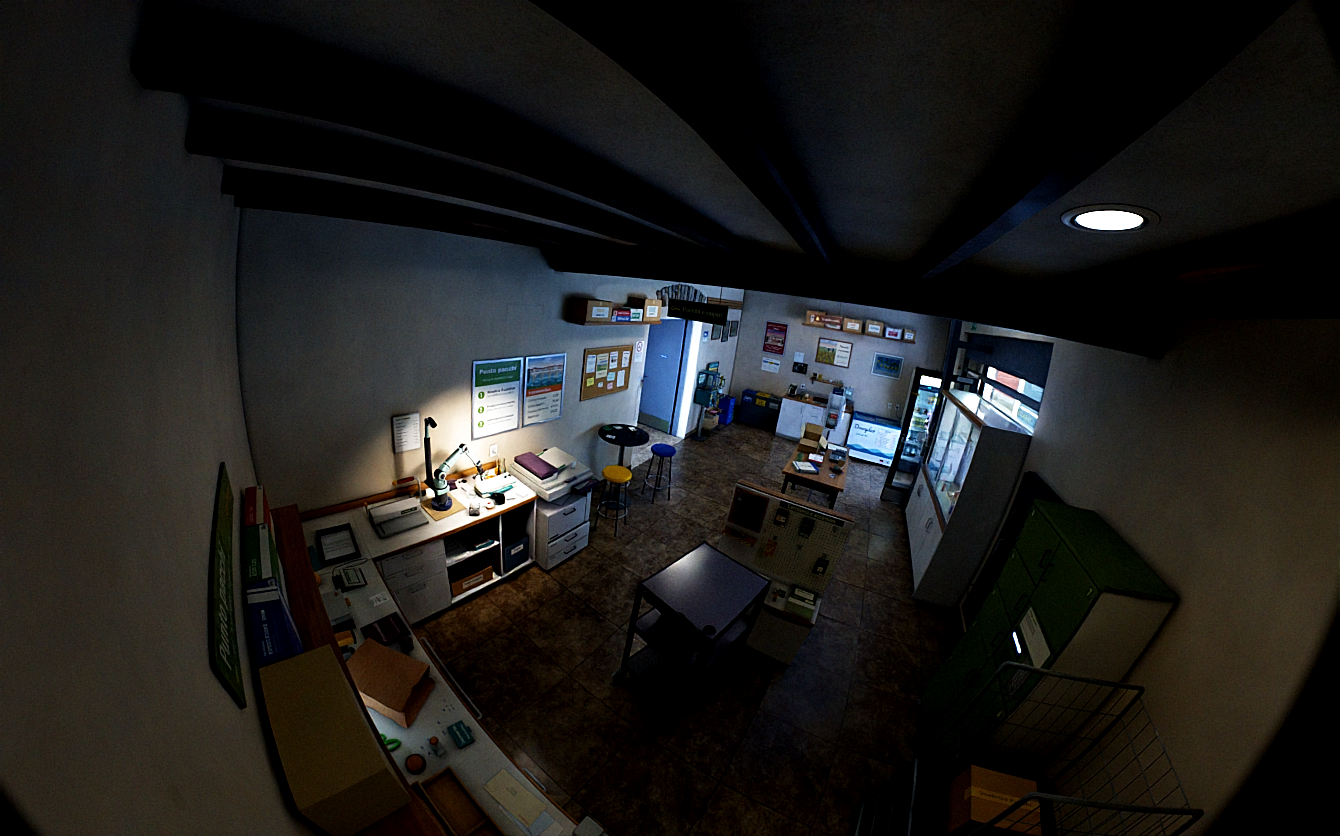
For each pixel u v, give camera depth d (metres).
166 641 0.178
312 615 0.826
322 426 1.929
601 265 3.134
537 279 3.293
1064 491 1.291
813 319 6.845
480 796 0.639
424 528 2.141
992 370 11.468
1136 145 0.190
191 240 0.589
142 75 0.184
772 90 0.479
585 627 2.363
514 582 2.745
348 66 0.416
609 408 4.543
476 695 1.599
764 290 2.201
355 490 2.137
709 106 0.401
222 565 0.506
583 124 0.717
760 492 2.433
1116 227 0.394
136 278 0.301
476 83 0.546
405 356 2.390
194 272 0.640
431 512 2.319
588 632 2.315
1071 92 0.176
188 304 0.596
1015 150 0.350
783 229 1.474
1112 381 1.048
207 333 0.801
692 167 0.914
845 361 6.639
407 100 0.515
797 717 1.520
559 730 1.462
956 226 0.740
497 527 2.612
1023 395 2.350
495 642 2.071
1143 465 0.673
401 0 0.309
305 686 0.451
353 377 2.088
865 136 0.539
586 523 3.300
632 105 0.611
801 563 2.198
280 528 1.158
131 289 0.286
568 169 0.853
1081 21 0.120
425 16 0.349
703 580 1.858
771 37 0.356
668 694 1.665
